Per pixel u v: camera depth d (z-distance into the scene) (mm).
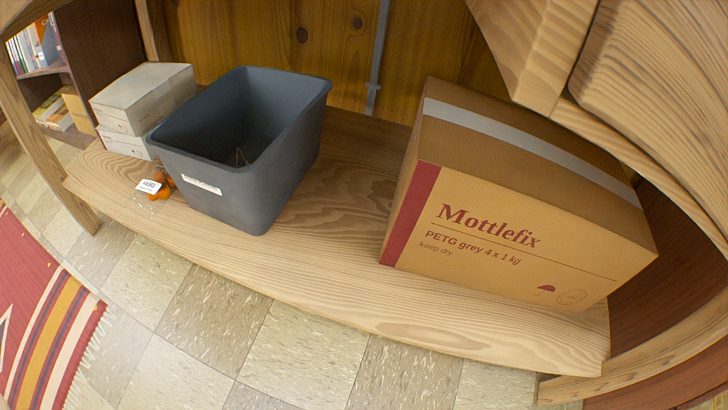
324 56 664
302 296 411
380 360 554
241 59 737
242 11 610
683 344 139
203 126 470
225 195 385
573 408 438
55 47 566
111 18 562
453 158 282
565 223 263
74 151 912
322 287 422
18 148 950
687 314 209
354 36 597
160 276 628
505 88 553
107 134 534
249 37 672
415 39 554
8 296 474
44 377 381
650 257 229
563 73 75
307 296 411
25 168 844
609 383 276
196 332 557
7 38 202
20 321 445
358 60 645
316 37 627
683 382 144
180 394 466
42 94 903
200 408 455
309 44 648
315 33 618
